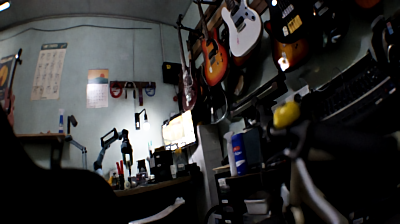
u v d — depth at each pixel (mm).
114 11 1887
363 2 333
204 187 1516
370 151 58
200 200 1588
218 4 1631
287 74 1020
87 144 1353
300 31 635
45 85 1135
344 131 99
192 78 1469
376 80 273
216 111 1492
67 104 1299
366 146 64
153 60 2154
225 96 1382
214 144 1641
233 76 1381
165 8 2205
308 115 573
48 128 1082
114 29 1907
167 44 2387
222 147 1707
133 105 1805
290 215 337
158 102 2017
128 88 1824
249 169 798
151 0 1991
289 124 211
